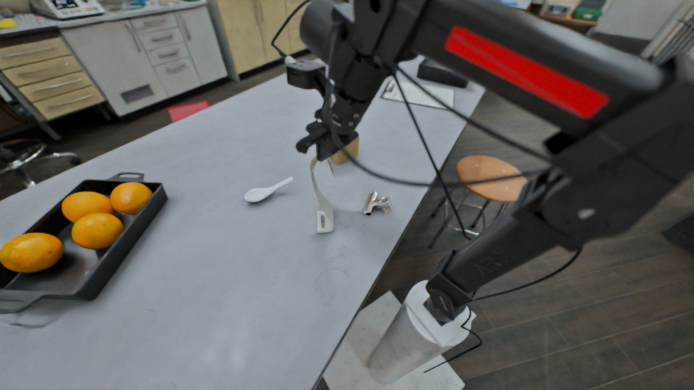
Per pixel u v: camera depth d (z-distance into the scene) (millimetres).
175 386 366
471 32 188
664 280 1378
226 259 512
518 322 1201
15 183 1745
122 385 365
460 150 2190
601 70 157
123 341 404
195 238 545
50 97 1781
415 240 1514
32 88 1688
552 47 166
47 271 478
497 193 1079
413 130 885
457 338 470
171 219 579
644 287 1345
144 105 2349
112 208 547
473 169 1191
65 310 434
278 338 414
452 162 2066
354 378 1018
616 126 154
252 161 736
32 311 431
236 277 486
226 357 393
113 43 1987
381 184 684
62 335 407
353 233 567
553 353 1113
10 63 1569
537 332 1172
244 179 681
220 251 525
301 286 478
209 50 2638
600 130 160
